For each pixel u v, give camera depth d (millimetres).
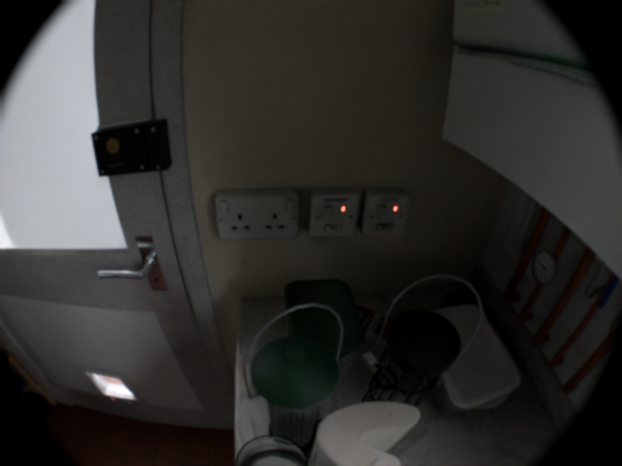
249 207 499
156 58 362
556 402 339
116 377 815
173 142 439
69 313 643
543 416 348
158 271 587
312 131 474
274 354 269
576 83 140
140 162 419
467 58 287
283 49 396
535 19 158
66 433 849
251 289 643
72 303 622
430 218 596
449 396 363
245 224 515
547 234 446
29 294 591
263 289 646
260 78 417
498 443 331
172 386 867
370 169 522
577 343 335
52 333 689
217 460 972
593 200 146
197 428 1099
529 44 181
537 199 214
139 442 961
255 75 413
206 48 378
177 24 336
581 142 151
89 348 734
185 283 615
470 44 283
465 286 698
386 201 522
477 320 487
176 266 591
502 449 318
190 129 446
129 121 406
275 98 438
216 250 578
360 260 633
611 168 123
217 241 567
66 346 728
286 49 396
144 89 396
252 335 562
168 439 1016
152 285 606
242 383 467
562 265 402
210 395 909
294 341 288
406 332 281
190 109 428
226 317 684
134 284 606
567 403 309
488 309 622
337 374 271
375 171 525
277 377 250
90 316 654
